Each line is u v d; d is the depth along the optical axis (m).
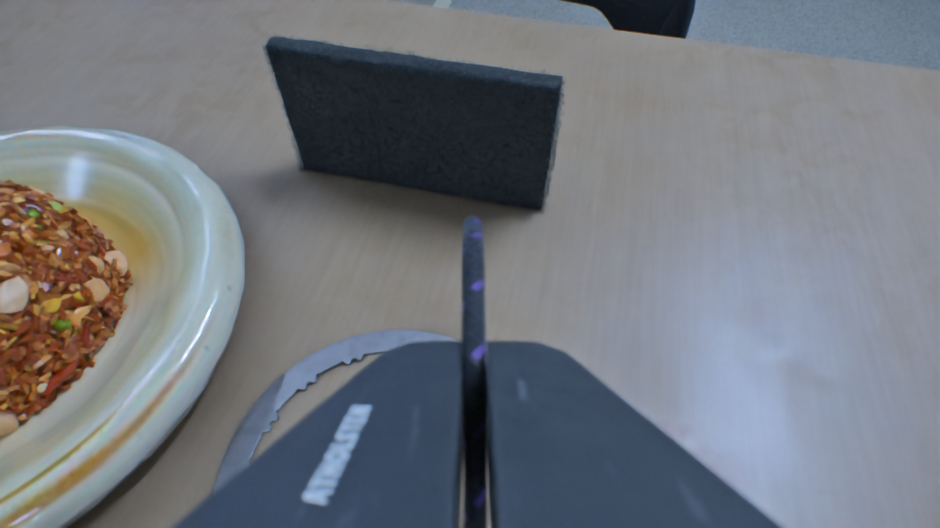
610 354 0.279
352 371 0.273
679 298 0.300
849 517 0.233
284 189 0.349
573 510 0.063
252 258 0.315
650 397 0.265
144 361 0.237
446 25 0.468
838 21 1.875
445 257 0.316
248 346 0.281
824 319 0.292
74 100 0.403
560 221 0.333
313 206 0.340
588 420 0.081
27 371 0.239
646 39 0.455
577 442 0.076
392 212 0.337
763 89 0.414
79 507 0.210
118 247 0.307
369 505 0.064
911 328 0.289
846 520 0.232
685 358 0.278
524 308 0.295
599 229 0.330
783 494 0.238
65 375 0.248
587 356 0.278
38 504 0.202
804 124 0.389
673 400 0.264
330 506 0.064
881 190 0.350
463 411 0.103
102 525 0.230
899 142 0.378
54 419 0.242
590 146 0.375
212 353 0.247
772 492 0.239
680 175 0.358
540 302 0.298
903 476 0.243
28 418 0.247
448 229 0.329
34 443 0.231
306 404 0.262
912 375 0.272
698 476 0.069
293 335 0.285
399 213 0.337
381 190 0.349
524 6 1.932
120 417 0.219
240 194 0.346
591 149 0.373
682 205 0.342
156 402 0.226
